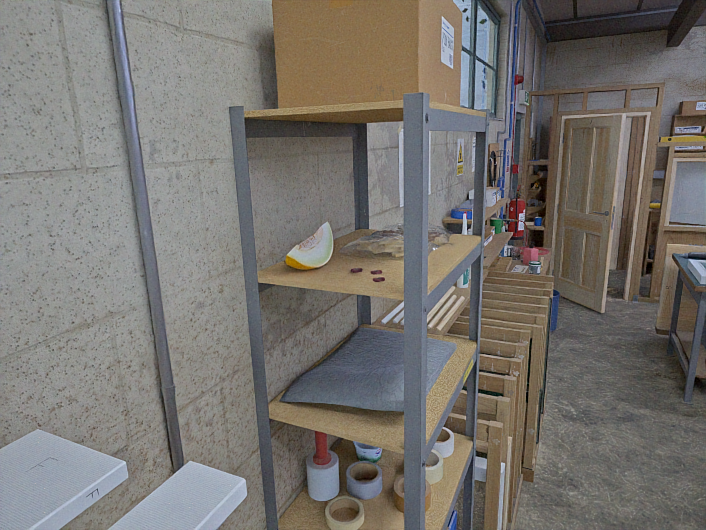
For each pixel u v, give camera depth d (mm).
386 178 1727
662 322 4241
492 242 2961
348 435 1013
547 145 6804
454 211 2486
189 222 872
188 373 902
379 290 903
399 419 1063
